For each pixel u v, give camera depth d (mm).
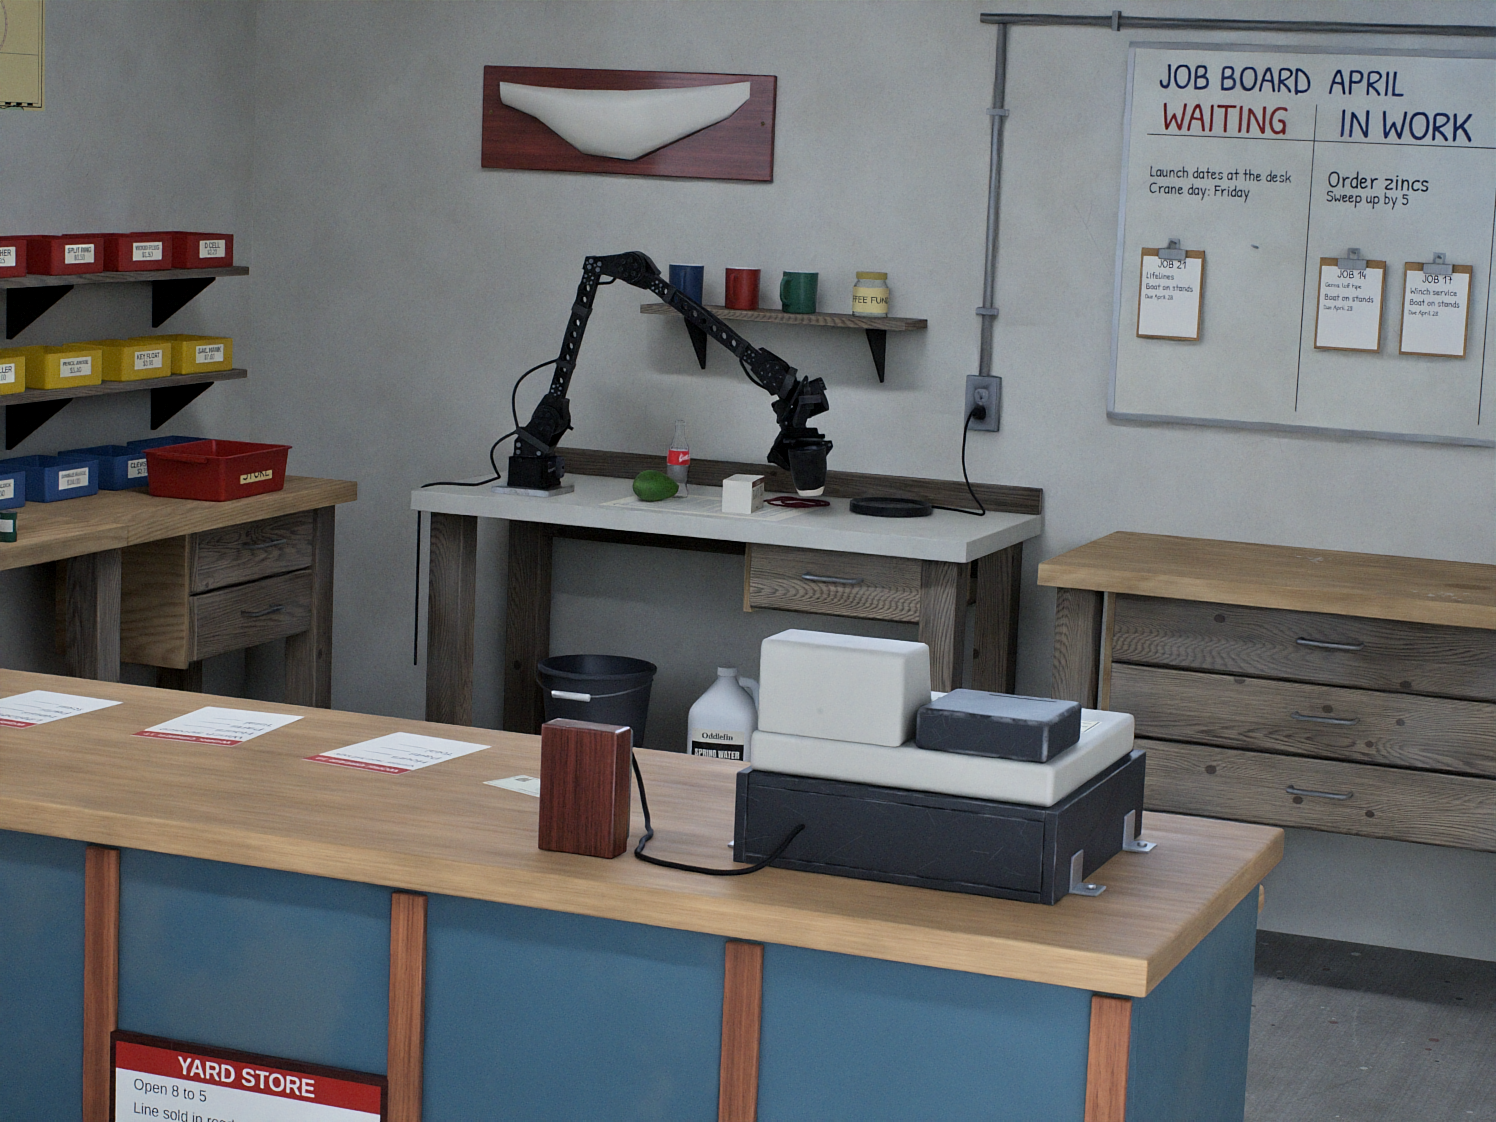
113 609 6127
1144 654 6070
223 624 6555
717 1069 3141
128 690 4046
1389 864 6513
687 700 7090
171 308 6962
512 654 7120
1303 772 5977
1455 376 6320
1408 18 6287
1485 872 6438
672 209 6956
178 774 3550
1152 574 5991
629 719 6781
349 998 3298
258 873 3323
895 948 3018
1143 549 6351
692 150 6900
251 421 7442
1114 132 6548
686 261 6958
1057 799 3127
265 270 7376
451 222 7172
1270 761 6000
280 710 3954
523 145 7057
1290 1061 5682
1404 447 6395
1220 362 6503
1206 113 6450
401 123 7190
